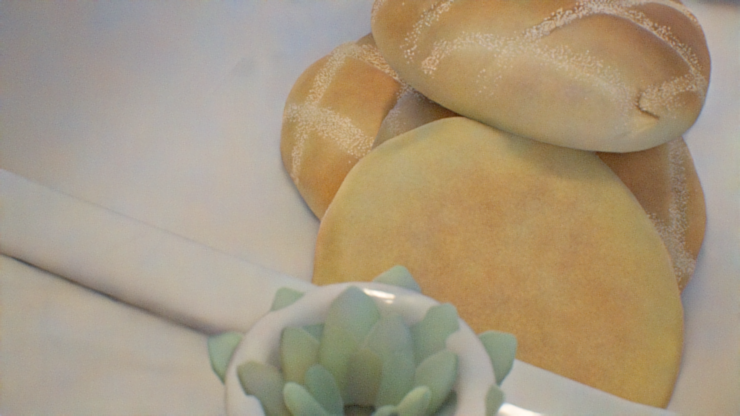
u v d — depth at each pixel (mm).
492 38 482
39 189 399
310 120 584
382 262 465
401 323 311
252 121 621
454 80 484
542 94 475
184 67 629
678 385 531
